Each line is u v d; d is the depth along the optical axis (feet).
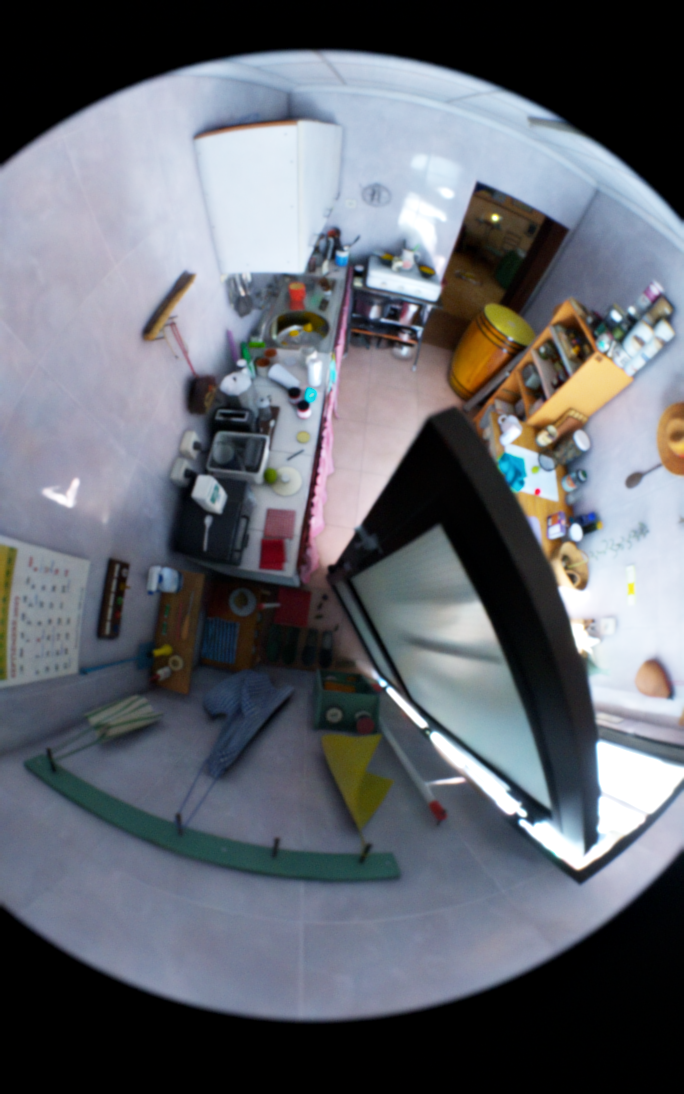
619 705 2.555
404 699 4.288
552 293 4.453
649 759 1.153
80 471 1.840
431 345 8.693
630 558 3.145
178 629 3.427
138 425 2.500
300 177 1.582
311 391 4.635
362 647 6.621
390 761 2.472
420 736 3.143
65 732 1.571
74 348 1.381
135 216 1.162
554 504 4.841
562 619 0.764
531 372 4.998
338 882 0.847
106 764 1.450
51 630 1.593
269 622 6.712
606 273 2.285
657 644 2.172
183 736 2.358
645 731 1.606
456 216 3.830
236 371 4.576
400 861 1.007
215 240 2.467
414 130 1.577
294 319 5.623
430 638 2.064
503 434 4.940
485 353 6.109
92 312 1.387
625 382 2.898
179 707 3.033
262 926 0.469
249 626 5.364
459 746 2.280
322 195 2.649
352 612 5.796
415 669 2.936
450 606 1.523
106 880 0.442
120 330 1.783
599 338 2.624
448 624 1.645
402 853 1.085
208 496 3.207
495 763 1.642
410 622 2.382
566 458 4.824
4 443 1.050
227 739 2.273
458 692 1.926
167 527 3.525
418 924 0.450
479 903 0.485
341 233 5.194
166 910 0.418
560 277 3.881
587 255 2.542
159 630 3.435
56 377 1.323
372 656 6.111
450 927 0.368
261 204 1.963
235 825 1.275
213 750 2.122
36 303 0.864
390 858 1.009
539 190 1.883
